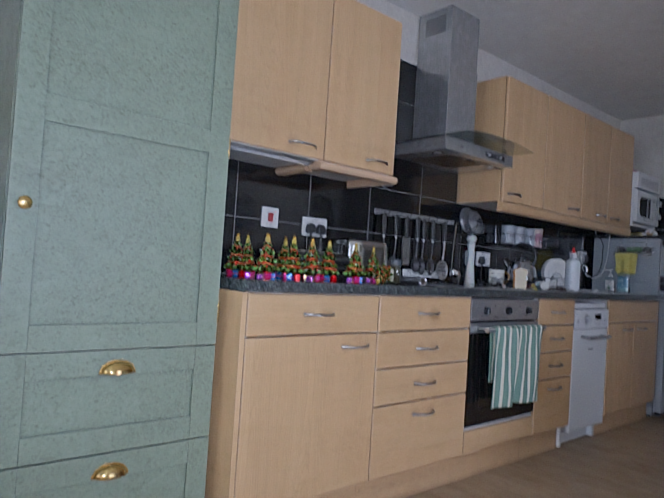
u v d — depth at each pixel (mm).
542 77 4003
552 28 3213
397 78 2605
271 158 2349
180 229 1723
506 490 2573
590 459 3103
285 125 2196
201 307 1767
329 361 2021
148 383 1668
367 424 2153
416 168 3181
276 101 2166
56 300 1497
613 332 3571
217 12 1789
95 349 1559
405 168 3121
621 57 3560
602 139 4001
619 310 3623
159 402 1692
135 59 1621
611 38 3294
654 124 4743
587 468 2950
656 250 4207
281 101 2181
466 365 2559
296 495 1936
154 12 1655
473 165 3151
